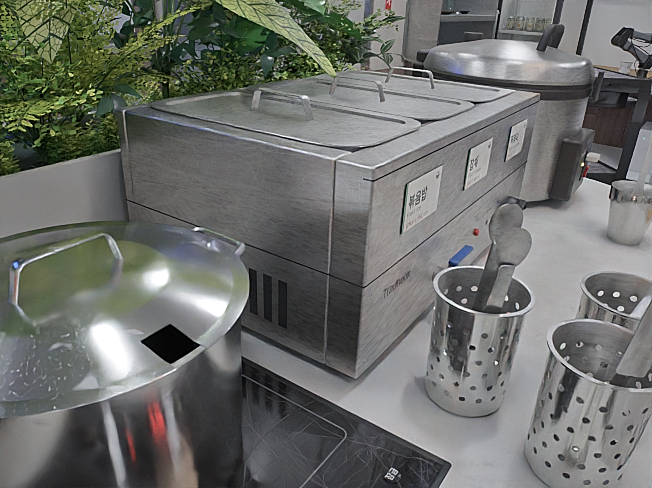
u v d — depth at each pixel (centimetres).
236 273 43.4
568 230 98.6
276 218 54.1
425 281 65.2
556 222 102.1
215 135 55.1
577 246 92.2
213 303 38.7
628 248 92.3
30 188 60.8
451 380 51.6
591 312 50.7
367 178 46.0
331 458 47.6
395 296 58.0
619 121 446.7
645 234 98.5
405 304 61.5
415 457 48.1
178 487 37.3
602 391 39.1
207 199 59.4
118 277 39.8
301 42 80.4
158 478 35.5
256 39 95.9
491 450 49.1
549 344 42.9
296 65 104.2
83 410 29.9
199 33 86.2
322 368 59.2
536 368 60.6
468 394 51.3
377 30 323.8
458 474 46.5
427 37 348.2
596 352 47.3
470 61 98.9
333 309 53.8
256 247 57.3
